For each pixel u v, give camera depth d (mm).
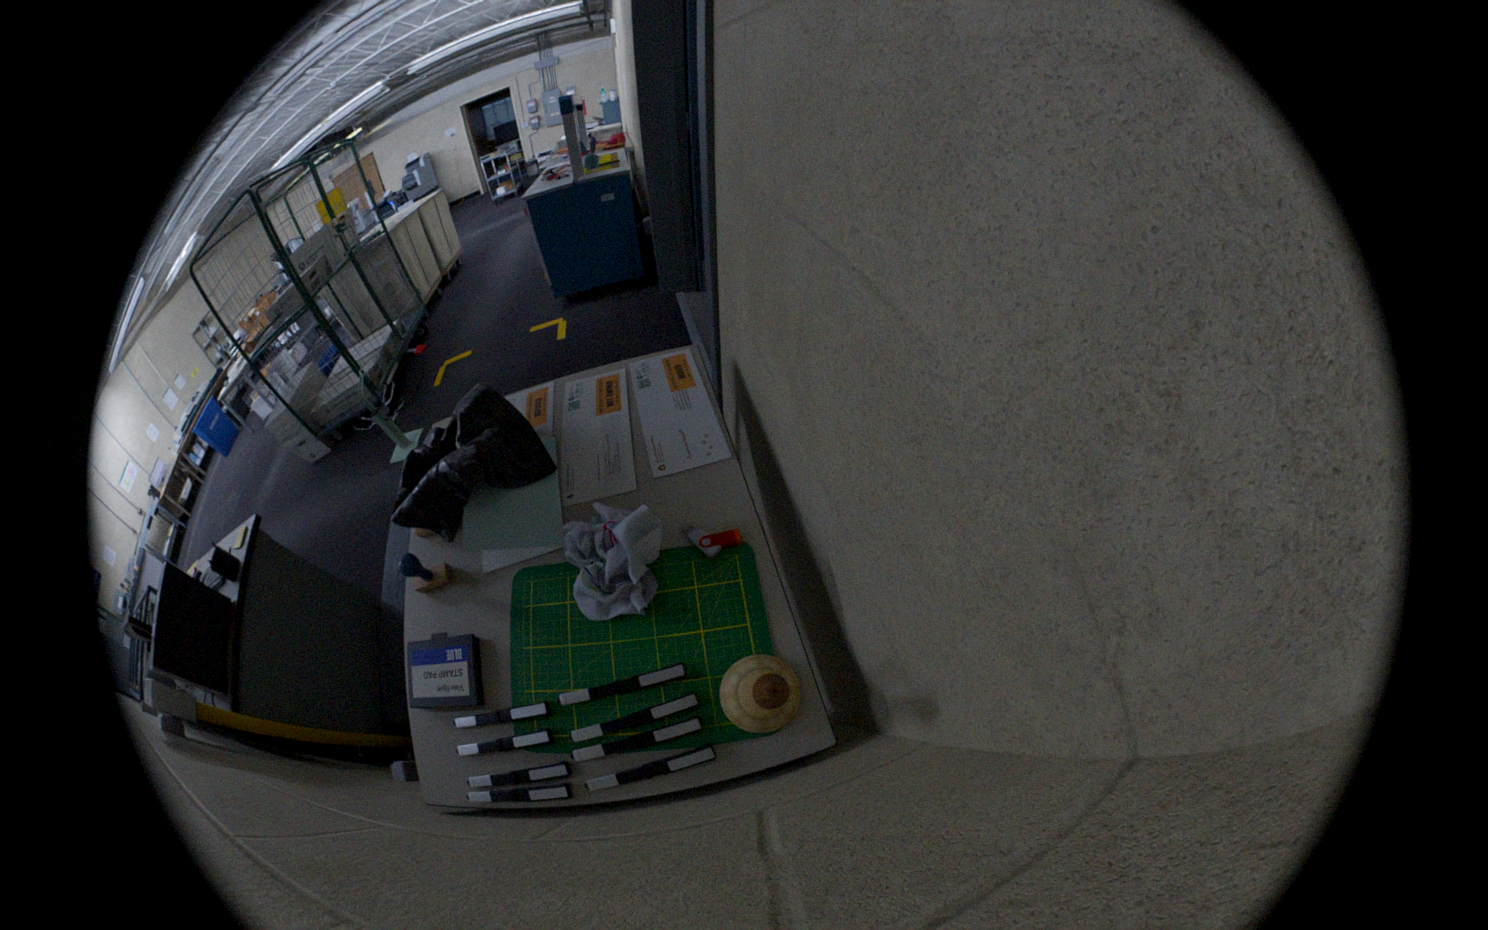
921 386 185
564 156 1913
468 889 96
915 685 265
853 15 78
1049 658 128
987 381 138
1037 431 119
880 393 227
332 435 1443
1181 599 64
